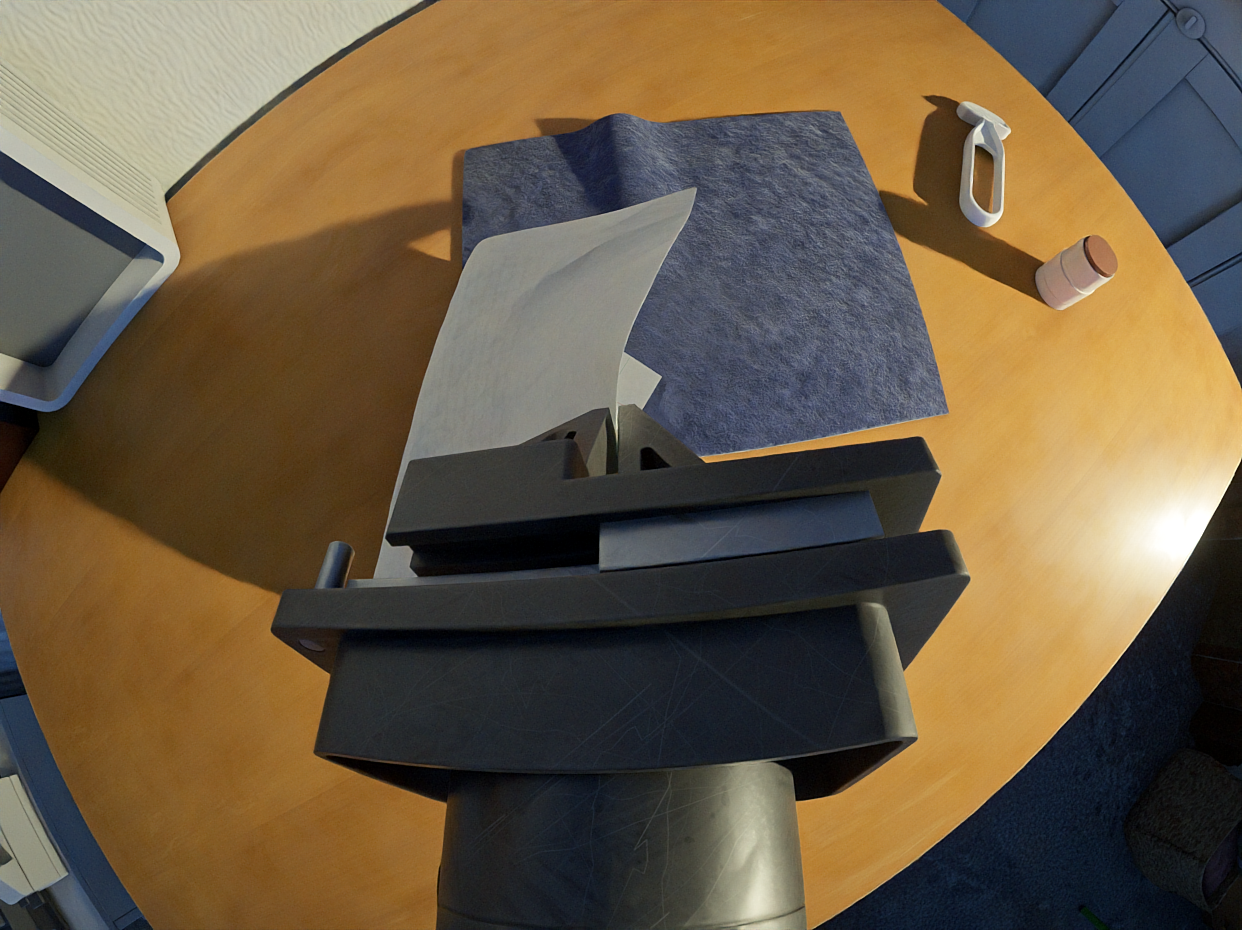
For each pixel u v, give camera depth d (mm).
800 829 270
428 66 361
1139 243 305
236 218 353
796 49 343
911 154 324
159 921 273
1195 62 325
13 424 311
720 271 315
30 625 320
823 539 69
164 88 295
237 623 307
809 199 319
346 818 285
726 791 58
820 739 53
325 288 335
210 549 316
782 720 55
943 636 280
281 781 291
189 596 312
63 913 366
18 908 340
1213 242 473
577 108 343
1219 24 248
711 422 303
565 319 201
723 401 304
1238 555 818
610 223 275
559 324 203
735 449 300
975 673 275
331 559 86
